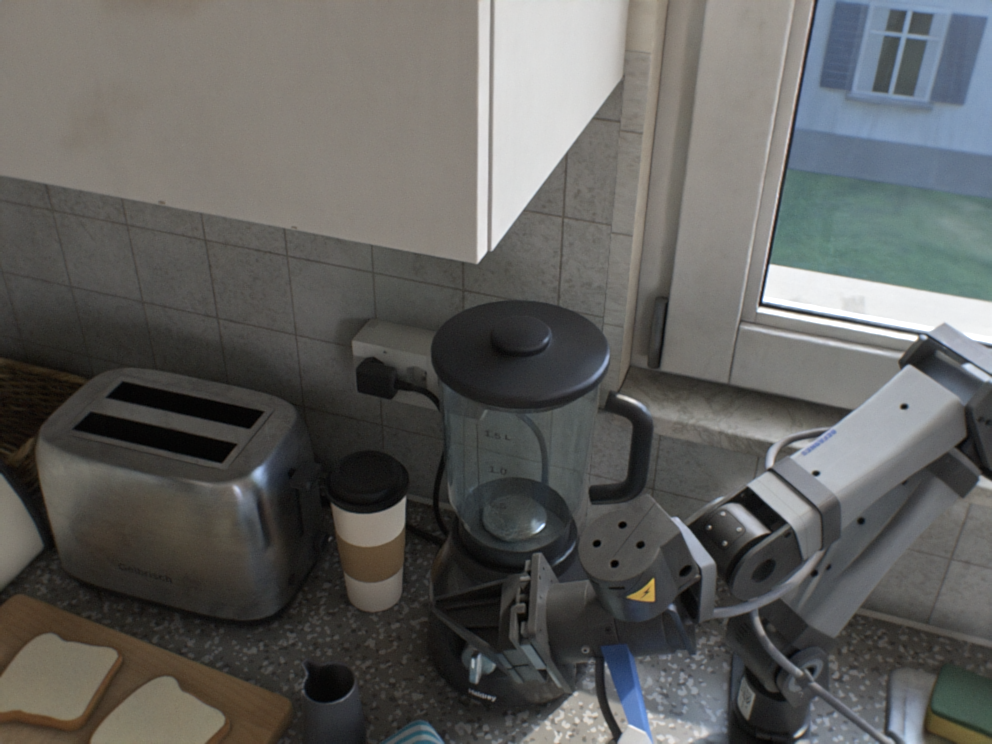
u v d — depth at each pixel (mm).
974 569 1047
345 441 1247
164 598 1091
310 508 1115
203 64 612
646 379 1101
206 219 1135
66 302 1279
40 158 693
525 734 992
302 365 1204
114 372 1135
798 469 829
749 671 974
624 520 760
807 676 882
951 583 1065
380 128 595
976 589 1059
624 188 958
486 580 948
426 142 590
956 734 982
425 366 1083
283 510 1053
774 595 866
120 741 942
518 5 592
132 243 1191
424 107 579
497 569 943
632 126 923
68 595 1126
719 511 824
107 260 1218
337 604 1121
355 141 605
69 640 1035
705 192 967
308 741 955
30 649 1025
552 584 841
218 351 1237
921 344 859
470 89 564
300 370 1209
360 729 964
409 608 1118
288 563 1084
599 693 796
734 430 1032
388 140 598
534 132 674
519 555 935
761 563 823
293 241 1112
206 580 1055
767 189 958
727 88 909
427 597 1131
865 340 1006
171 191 671
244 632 1088
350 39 572
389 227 629
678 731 997
